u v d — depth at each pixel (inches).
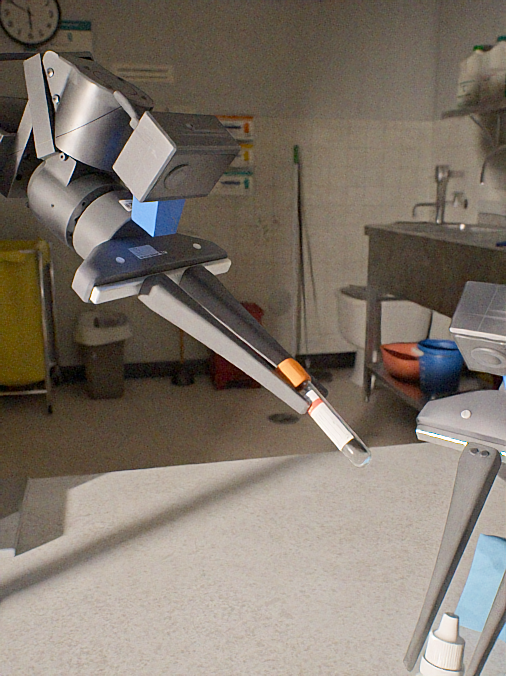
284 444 112.37
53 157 17.91
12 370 123.43
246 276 148.99
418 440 114.23
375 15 141.98
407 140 149.39
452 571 13.70
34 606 20.08
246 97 140.47
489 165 127.58
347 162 147.77
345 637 18.77
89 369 132.77
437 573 13.53
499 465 15.13
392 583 21.32
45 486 28.02
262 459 30.84
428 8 143.90
